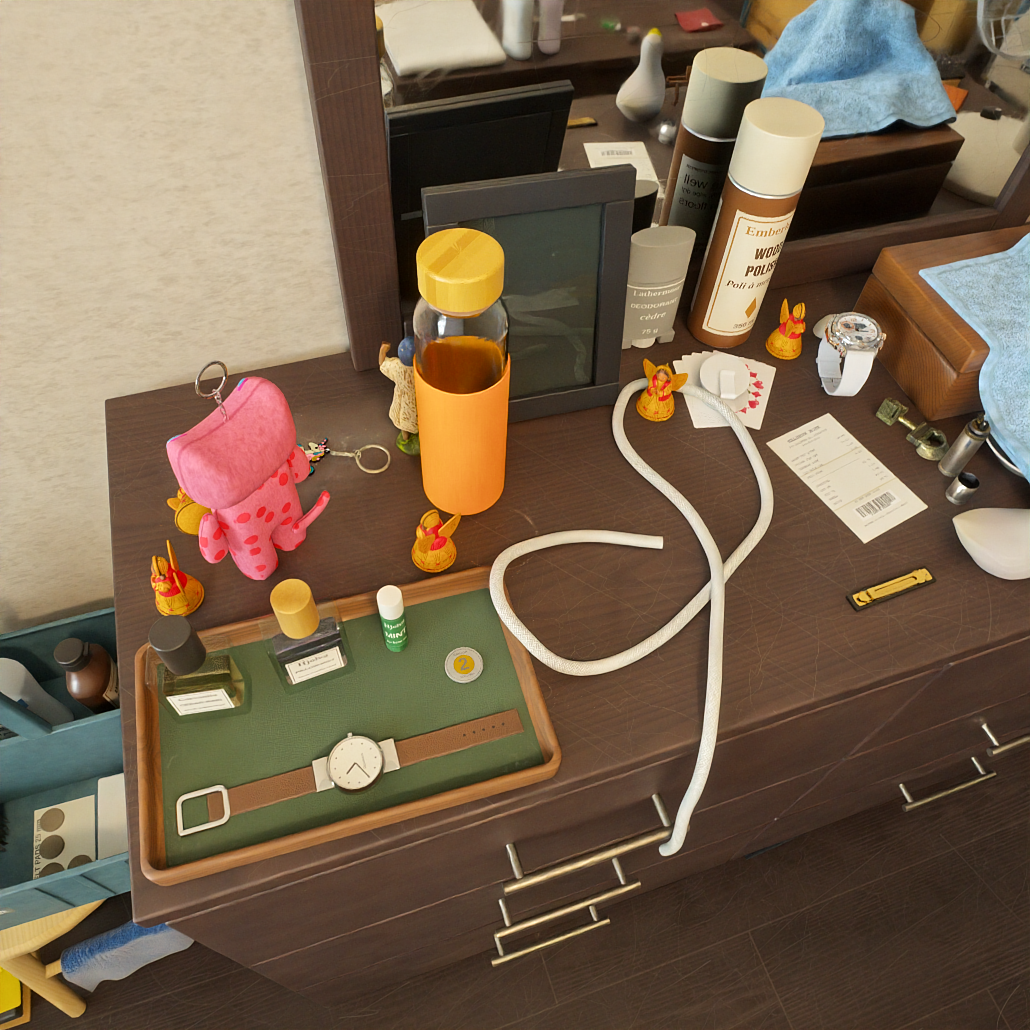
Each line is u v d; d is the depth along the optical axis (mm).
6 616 962
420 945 896
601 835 725
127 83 553
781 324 789
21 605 955
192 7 530
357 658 583
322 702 562
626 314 763
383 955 870
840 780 924
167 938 1082
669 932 1225
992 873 1291
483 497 650
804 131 626
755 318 786
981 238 778
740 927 1233
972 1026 1162
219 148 609
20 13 501
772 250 709
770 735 626
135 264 661
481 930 951
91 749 825
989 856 1306
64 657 790
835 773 873
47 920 797
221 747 541
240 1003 1149
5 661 802
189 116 584
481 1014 1153
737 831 979
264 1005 1149
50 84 538
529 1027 1145
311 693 566
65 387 734
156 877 476
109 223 627
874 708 673
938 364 723
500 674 580
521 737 553
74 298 667
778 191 658
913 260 752
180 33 539
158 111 574
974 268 740
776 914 1245
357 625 599
